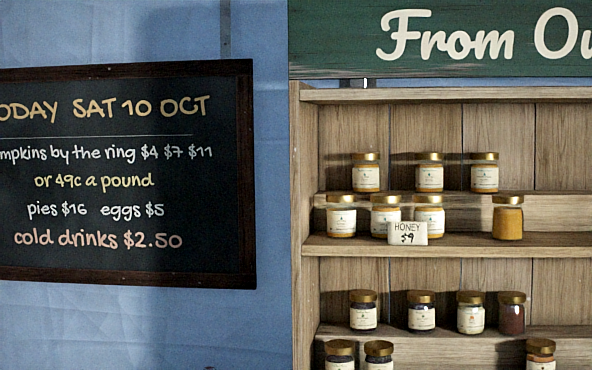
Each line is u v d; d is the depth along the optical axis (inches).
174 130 69.11
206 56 69.79
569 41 50.62
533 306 64.78
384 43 52.57
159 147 69.47
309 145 60.11
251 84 67.48
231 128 68.29
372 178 62.54
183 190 69.48
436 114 64.65
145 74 68.87
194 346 72.46
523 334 61.87
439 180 61.85
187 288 72.03
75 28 71.50
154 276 70.44
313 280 62.85
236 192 68.74
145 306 72.86
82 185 70.96
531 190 63.54
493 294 65.23
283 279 70.53
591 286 63.87
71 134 70.69
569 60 50.75
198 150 68.93
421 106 64.78
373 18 52.53
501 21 51.22
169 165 69.47
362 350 62.75
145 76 68.89
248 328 71.47
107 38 71.09
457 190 64.54
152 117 69.32
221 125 68.41
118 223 70.73
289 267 70.34
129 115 69.65
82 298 73.82
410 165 65.36
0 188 72.35
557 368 60.42
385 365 57.85
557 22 50.65
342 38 52.97
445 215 60.76
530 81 65.61
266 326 71.18
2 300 75.27
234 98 68.01
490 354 61.16
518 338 60.78
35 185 71.72
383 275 66.54
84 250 71.51
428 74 52.30
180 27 69.92
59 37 71.83
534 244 53.42
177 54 70.19
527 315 64.93
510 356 60.93
